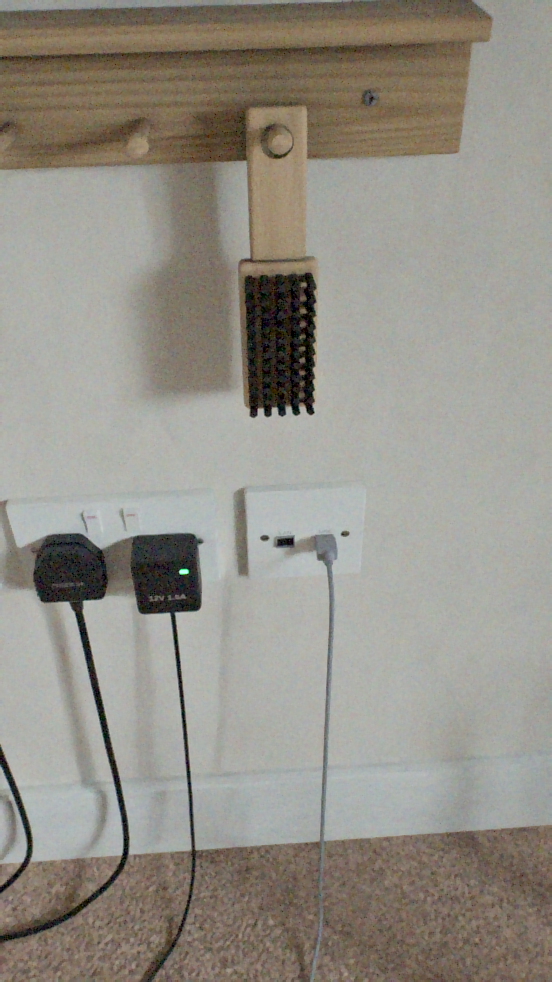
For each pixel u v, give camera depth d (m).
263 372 0.483
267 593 0.686
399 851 0.911
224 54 0.414
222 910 0.866
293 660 0.743
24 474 0.592
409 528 0.650
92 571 0.612
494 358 0.556
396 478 0.617
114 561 0.639
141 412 0.565
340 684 0.770
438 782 0.860
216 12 0.399
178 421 0.572
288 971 0.821
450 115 0.439
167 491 0.608
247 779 0.841
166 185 0.469
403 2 0.411
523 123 0.461
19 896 0.879
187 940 0.844
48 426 0.567
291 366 0.488
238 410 0.569
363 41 0.388
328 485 0.611
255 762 0.842
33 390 0.549
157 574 0.603
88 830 0.875
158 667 0.737
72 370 0.541
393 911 0.863
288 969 0.822
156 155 0.442
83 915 0.864
